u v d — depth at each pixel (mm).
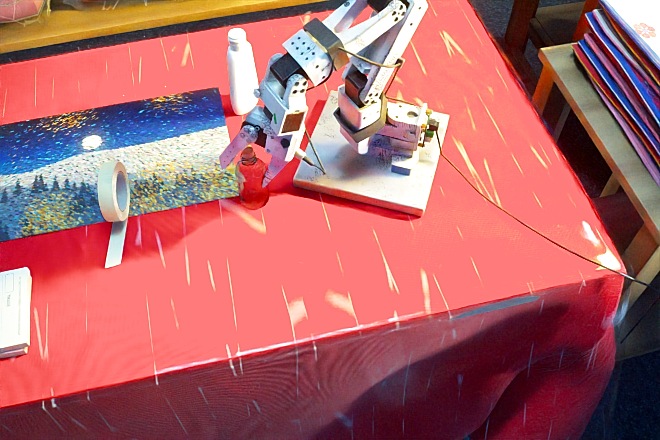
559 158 918
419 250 828
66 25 1064
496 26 2232
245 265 815
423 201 850
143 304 782
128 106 976
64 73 1023
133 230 846
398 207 854
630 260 901
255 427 936
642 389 1471
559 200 874
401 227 848
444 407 1007
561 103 1061
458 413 1002
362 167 883
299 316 773
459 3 1126
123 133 943
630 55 877
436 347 885
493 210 864
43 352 745
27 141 935
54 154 920
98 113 968
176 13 1080
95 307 780
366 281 801
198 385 778
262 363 771
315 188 874
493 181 893
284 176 898
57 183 889
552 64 991
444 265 815
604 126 914
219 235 841
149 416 817
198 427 888
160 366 737
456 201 873
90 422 788
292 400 883
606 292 822
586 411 971
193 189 883
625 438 1406
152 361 740
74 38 1062
